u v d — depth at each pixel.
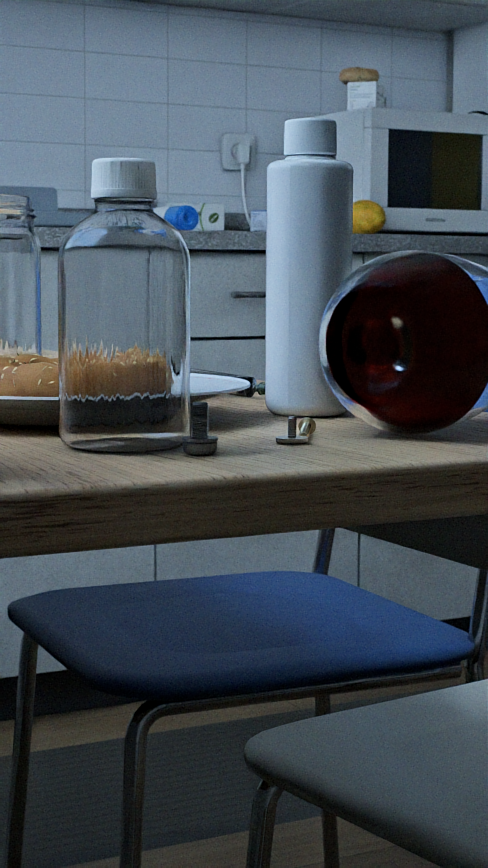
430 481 0.632
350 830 2.132
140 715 1.296
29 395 0.758
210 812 2.184
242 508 0.589
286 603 1.605
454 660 1.403
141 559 2.664
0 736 2.555
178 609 1.573
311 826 2.147
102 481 0.569
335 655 1.365
